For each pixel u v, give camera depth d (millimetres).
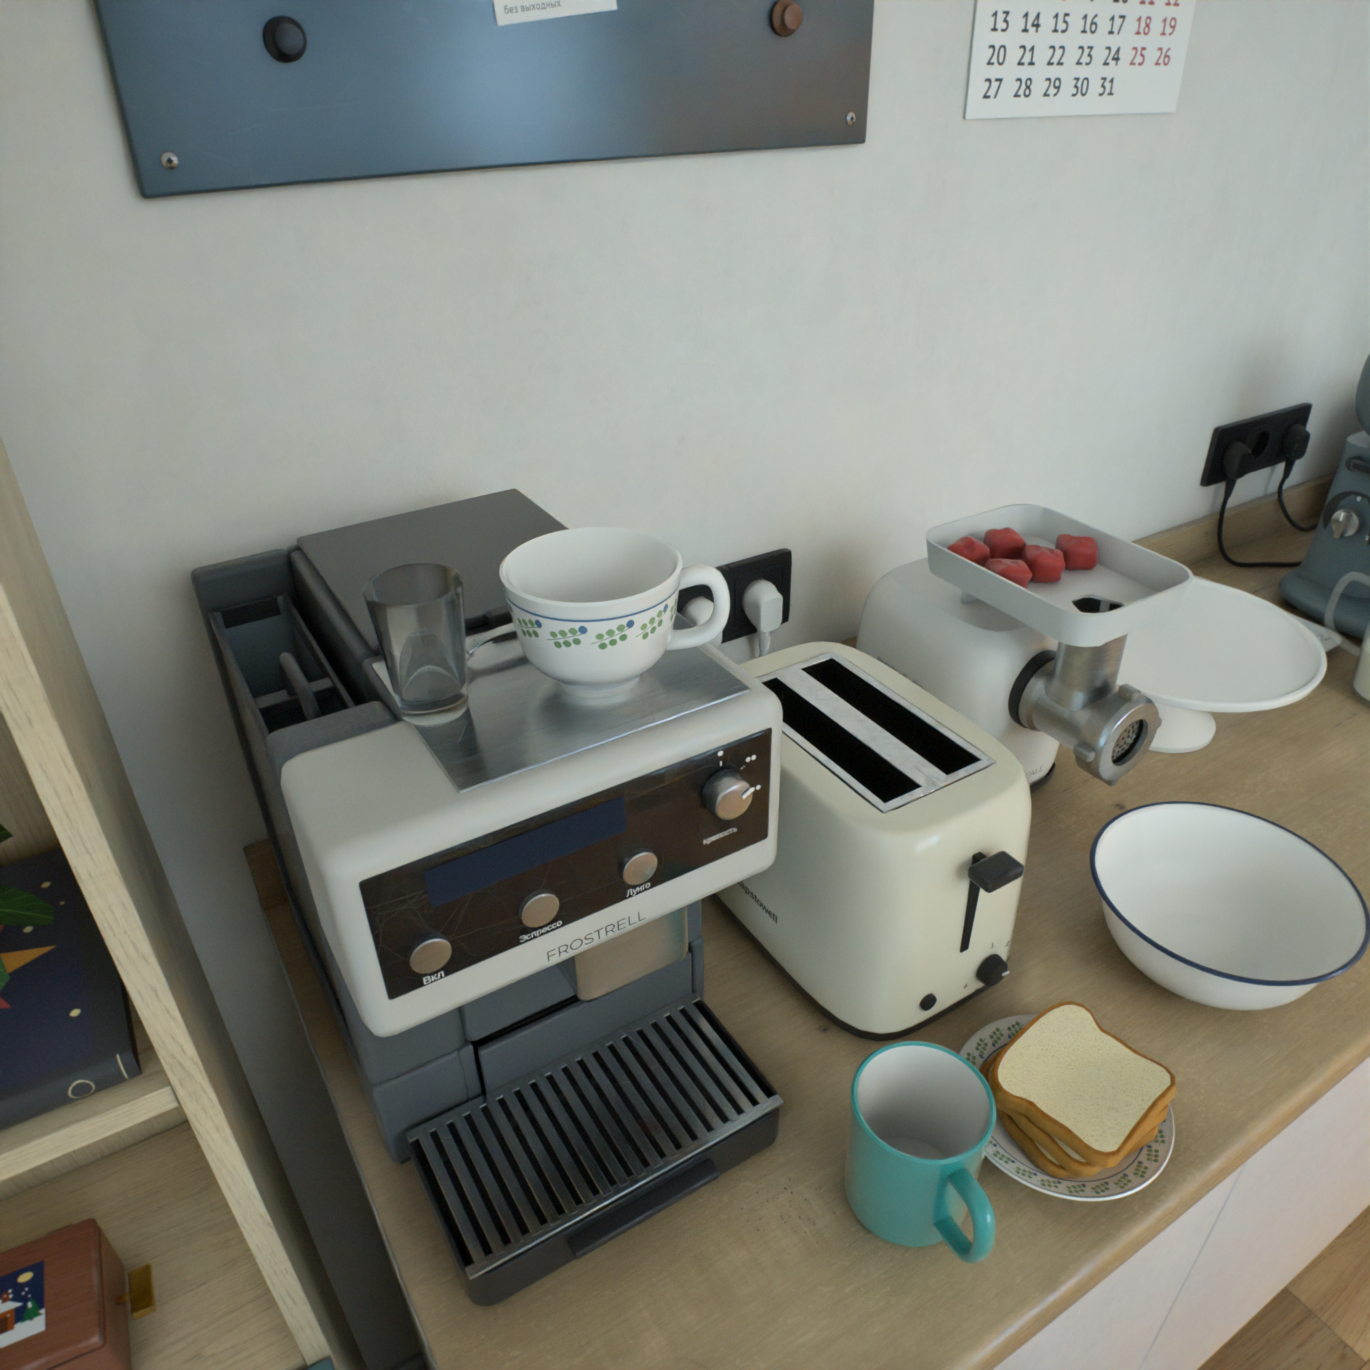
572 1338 571
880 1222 606
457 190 701
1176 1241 793
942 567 856
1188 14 975
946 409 1049
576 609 468
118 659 723
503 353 773
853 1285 595
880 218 898
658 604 485
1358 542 1229
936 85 866
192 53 576
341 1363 794
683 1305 586
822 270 891
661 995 713
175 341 651
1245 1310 1201
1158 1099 640
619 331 816
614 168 753
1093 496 1251
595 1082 710
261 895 855
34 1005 575
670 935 574
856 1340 568
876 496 1052
